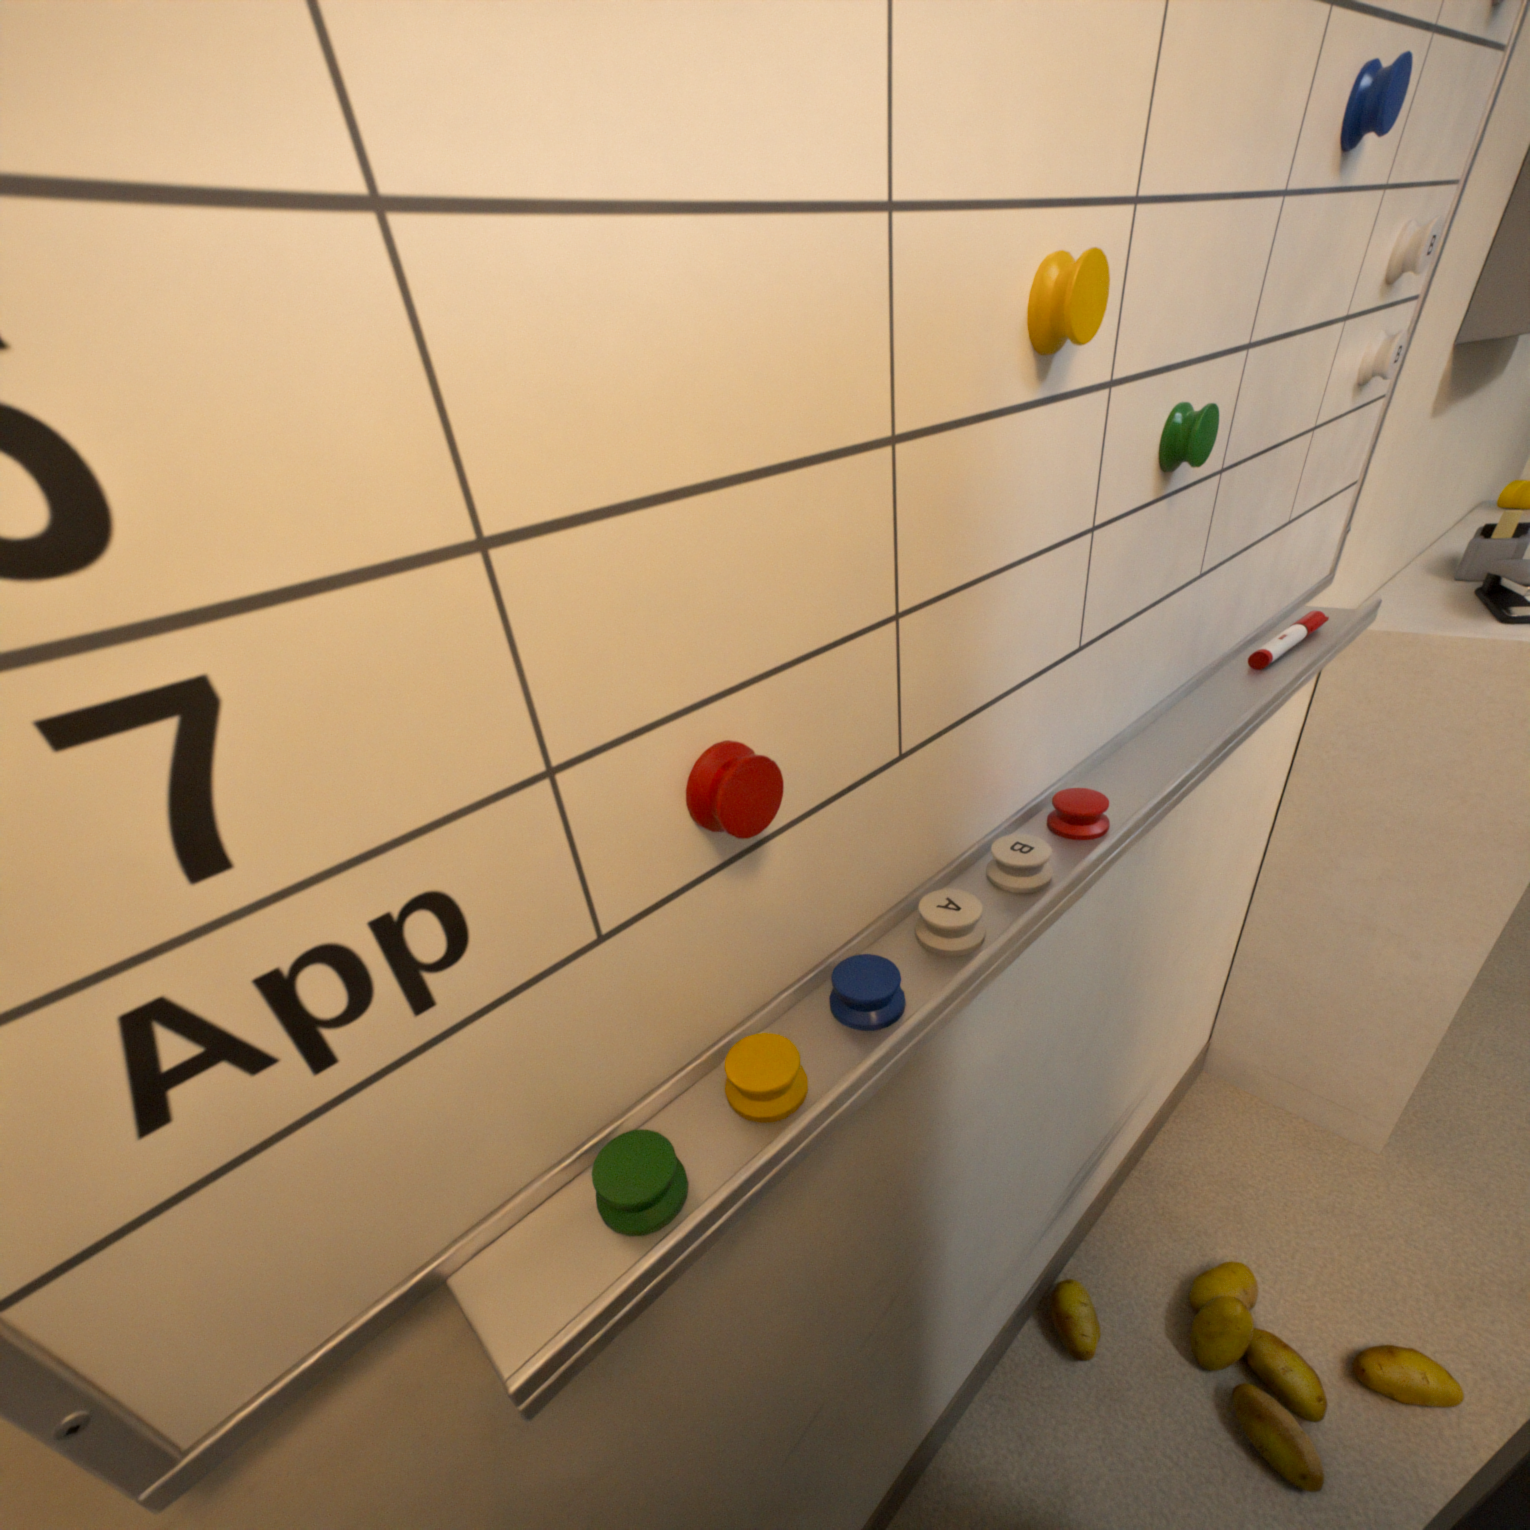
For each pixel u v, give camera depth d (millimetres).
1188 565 579
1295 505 697
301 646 198
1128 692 583
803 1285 585
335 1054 243
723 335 251
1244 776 978
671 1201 311
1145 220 389
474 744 240
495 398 210
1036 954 685
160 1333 235
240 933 212
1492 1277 1146
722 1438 578
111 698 176
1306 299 555
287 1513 316
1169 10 347
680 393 247
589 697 263
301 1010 231
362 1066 251
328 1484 326
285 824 210
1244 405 548
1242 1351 1062
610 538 248
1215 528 590
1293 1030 1323
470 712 236
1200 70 378
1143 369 438
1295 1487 976
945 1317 878
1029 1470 1016
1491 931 1051
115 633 173
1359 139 505
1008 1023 696
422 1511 372
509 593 231
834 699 351
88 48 146
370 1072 253
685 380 247
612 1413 460
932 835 453
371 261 182
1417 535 1174
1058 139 327
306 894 220
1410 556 1194
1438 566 1159
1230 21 380
